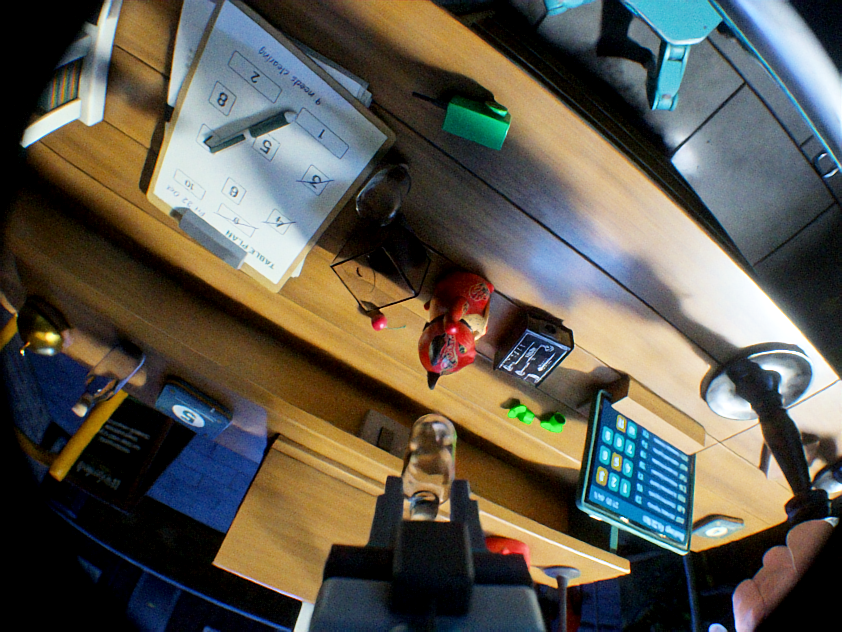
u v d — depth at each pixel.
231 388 0.478
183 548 5.079
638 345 0.544
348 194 0.459
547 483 0.828
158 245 0.586
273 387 0.625
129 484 2.210
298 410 0.511
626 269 0.473
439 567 0.145
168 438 2.714
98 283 0.551
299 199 0.473
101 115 0.447
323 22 0.359
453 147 0.418
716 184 1.268
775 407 0.492
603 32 1.064
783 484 0.707
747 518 0.811
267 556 0.446
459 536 0.163
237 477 3.718
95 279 0.552
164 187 0.495
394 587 0.140
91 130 0.473
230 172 0.465
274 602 5.306
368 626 0.136
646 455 0.580
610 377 0.593
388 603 0.147
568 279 0.496
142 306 0.575
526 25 1.091
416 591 0.140
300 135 0.421
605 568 0.649
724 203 1.302
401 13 0.345
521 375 0.560
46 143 0.496
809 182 1.188
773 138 1.135
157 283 0.611
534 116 0.384
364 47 0.369
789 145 1.134
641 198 0.415
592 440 0.539
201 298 0.642
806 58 0.261
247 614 4.993
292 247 0.522
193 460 3.697
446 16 0.341
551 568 0.670
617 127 0.866
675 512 0.566
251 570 0.427
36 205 0.547
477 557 0.179
